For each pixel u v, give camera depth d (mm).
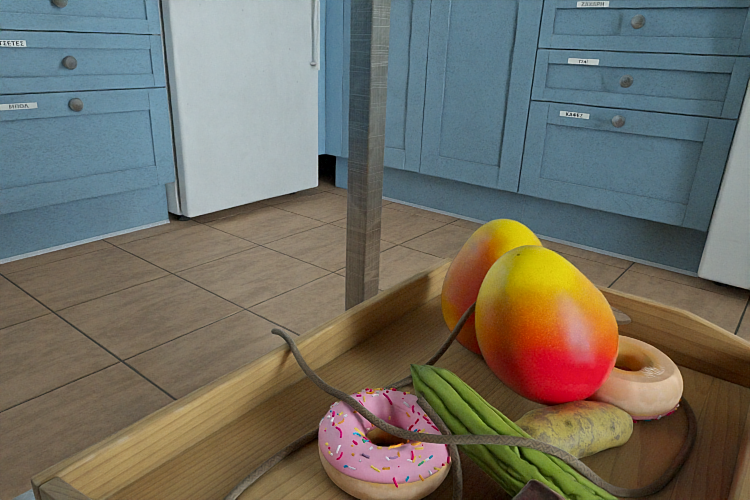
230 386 394
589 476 321
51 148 1448
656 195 1511
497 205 1889
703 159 1411
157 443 355
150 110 1625
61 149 1468
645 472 370
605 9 1469
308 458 371
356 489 328
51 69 1401
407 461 326
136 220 1750
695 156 1427
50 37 1373
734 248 1371
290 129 1998
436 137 1897
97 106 1504
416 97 1905
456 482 331
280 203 2098
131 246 1628
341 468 330
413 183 2090
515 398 442
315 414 415
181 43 1588
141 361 1063
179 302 1300
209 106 1713
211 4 1630
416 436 338
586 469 319
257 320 1231
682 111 1412
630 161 1530
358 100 689
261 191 1967
